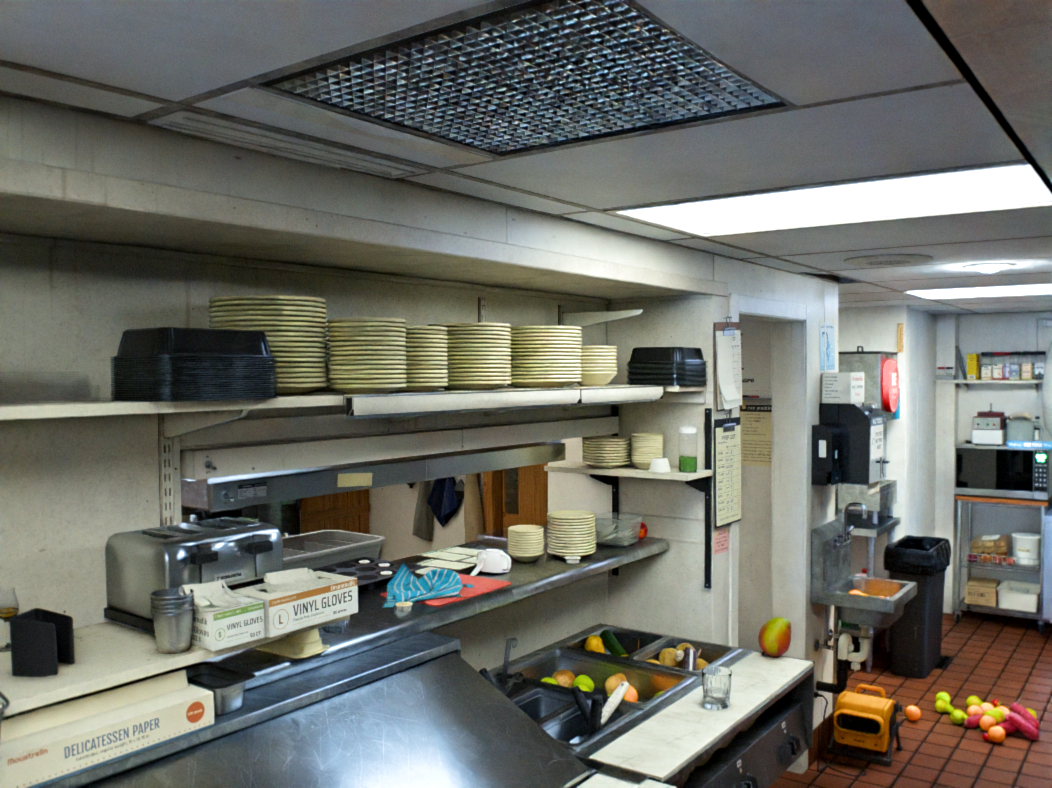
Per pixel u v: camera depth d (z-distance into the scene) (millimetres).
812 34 1111
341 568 2768
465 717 2048
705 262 3241
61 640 1622
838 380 4183
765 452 4496
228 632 1733
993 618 6611
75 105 1392
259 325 1947
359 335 2055
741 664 2978
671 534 3408
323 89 1366
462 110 1478
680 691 2728
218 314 1967
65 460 1851
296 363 1976
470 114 1512
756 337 4502
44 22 1051
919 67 1239
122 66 1219
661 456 3326
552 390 2618
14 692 1468
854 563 6050
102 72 1242
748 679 2830
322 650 2041
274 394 1833
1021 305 5825
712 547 3311
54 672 1549
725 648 3145
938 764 4156
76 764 1480
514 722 2096
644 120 1543
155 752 1600
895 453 5879
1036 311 6505
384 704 1986
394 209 1992
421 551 5855
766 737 2767
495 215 2277
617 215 2447
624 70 1300
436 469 2814
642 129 1591
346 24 1088
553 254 2465
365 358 2054
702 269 3221
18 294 1771
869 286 4564
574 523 3033
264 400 1841
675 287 3037
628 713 2534
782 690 2767
